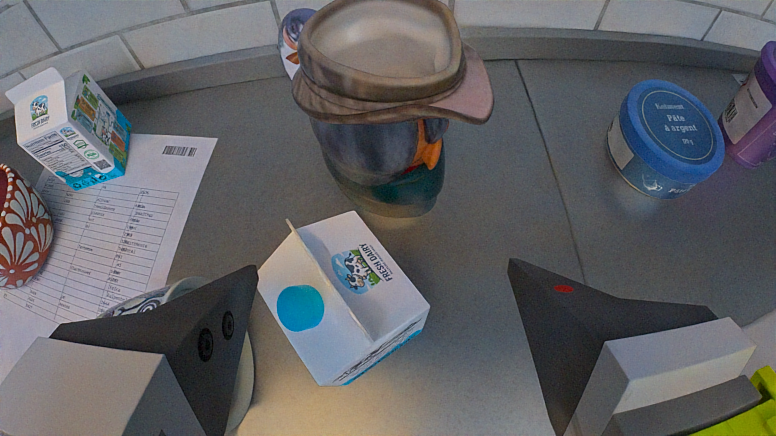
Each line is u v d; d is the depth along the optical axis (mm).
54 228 279
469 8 311
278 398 224
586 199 281
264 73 336
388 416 219
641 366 62
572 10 313
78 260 265
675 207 277
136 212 284
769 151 256
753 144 265
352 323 150
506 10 314
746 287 243
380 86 154
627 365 62
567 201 281
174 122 324
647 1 298
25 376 53
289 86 337
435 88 159
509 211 278
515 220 275
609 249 263
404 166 213
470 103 173
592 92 330
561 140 306
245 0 282
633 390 60
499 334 240
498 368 231
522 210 278
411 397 224
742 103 263
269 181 294
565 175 291
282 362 235
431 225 275
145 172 301
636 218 273
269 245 270
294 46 218
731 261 254
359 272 165
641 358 63
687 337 67
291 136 312
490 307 248
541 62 346
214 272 262
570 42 327
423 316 179
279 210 282
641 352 65
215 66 319
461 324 244
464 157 299
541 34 322
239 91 337
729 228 266
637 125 255
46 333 237
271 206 284
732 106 281
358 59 227
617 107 322
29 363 57
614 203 279
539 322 103
